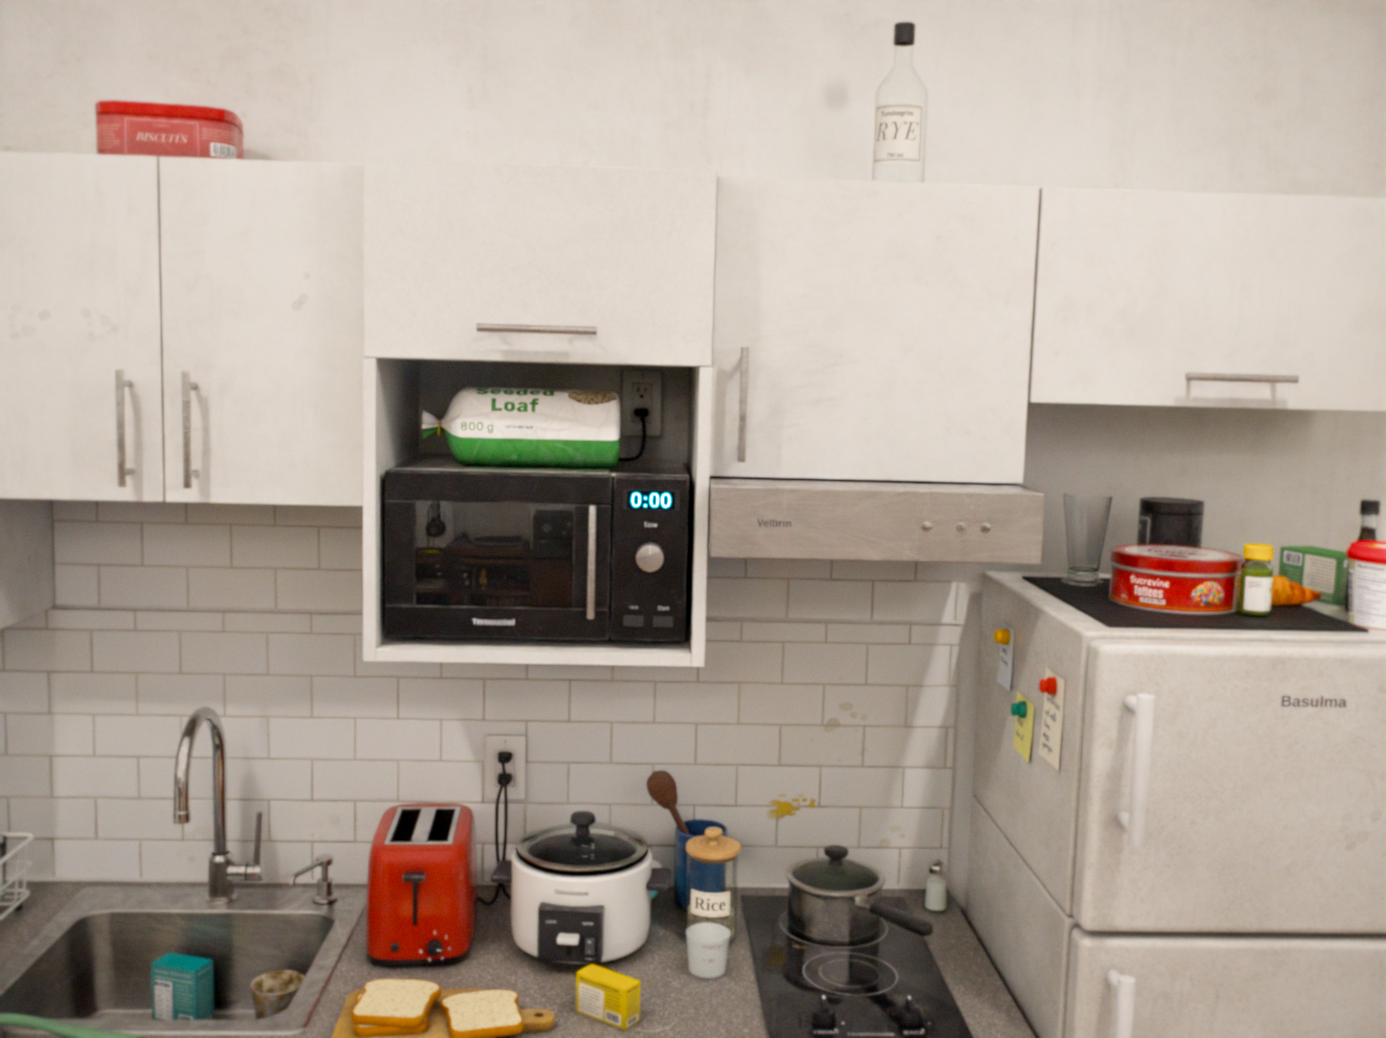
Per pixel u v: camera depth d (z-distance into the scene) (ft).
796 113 7.454
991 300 6.535
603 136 7.423
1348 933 6.008
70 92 7.274
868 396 6.564
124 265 6.338
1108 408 7.725
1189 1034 5.937
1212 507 7.820
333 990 6.499
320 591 7.617
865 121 7.476
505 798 7.479
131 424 6.425
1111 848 5.820
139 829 7.732
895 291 6.510
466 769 7.775
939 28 7.434
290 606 7.620
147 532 7.536
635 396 7.529
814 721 7.832
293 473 6.486
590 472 6.548
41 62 7.249
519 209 6.211
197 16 7.256
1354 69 7.560
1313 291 6.599
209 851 7.765
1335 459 7.818
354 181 6.339
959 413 6.593
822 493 6.246
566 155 7.427
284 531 7.568
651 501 6.466
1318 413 7.782
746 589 7.723
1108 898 5.846
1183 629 6.052
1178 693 5.752
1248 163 7.596
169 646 7.616
